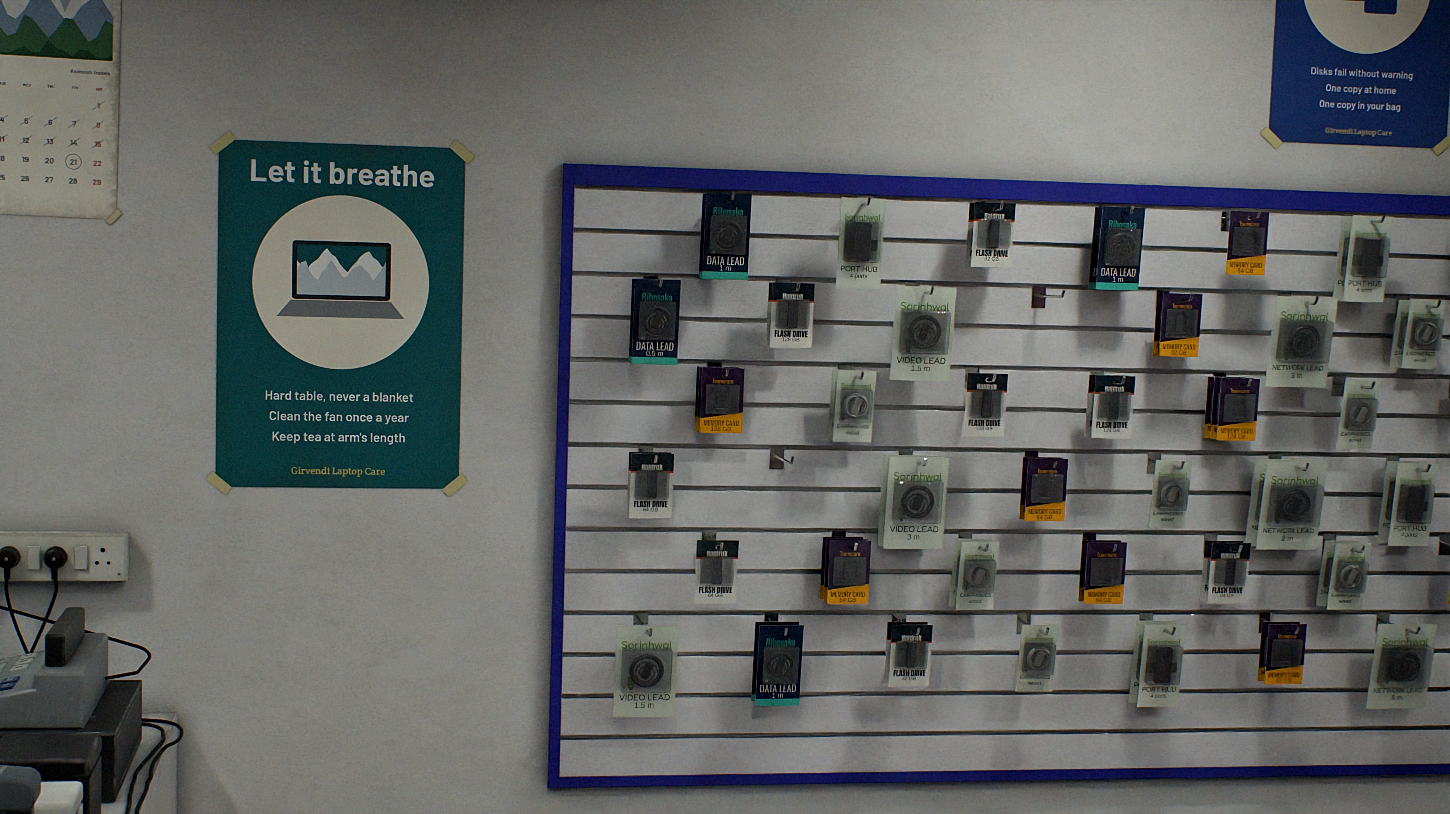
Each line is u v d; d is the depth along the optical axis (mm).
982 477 3775
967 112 3727
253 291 3540
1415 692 3883
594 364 3633
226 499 3567
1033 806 3876
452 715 3670
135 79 3475
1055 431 3791
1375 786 3993
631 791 3740
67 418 3508
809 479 3720
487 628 3666
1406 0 3849
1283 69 3820
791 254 3675
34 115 3451
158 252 3508
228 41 3495
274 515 3583
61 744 2879
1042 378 3777
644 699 3624
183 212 3509
